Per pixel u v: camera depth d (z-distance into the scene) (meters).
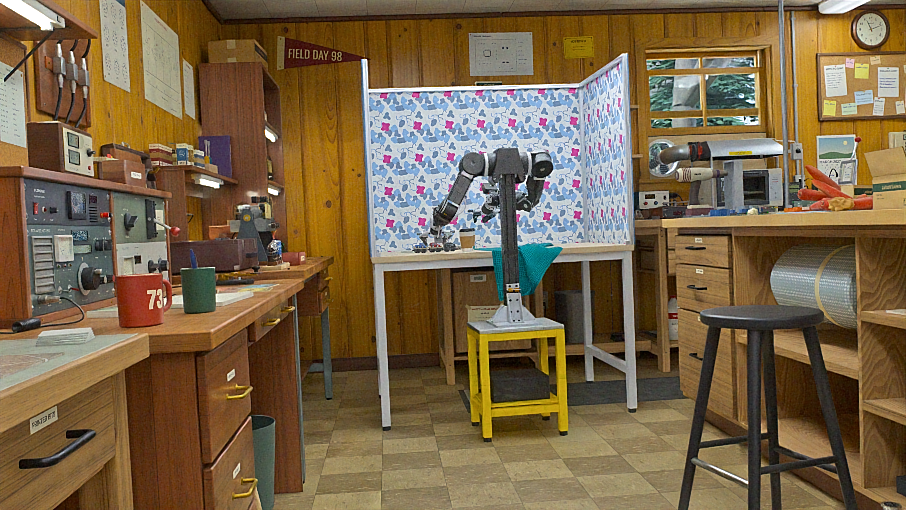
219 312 1.664
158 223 2.331
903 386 2.251
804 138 5.475
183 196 3.347
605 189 4.137
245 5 4.847
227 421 1.535
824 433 2.838
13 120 2.153
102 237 1.951
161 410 1.375
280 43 5.177
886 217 2.015
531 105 4.450
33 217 1.572
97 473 1.174
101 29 2.907
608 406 3.932
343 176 5.240
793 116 5.463
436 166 4.402
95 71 2.836
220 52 4.496
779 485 2.391
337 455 3.281
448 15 5.229
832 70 5.461
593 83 4.252
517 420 3.735
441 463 3.104
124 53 3.161
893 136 5.489
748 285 3.046
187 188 4.014
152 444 1.376
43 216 1.618
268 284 2.541
